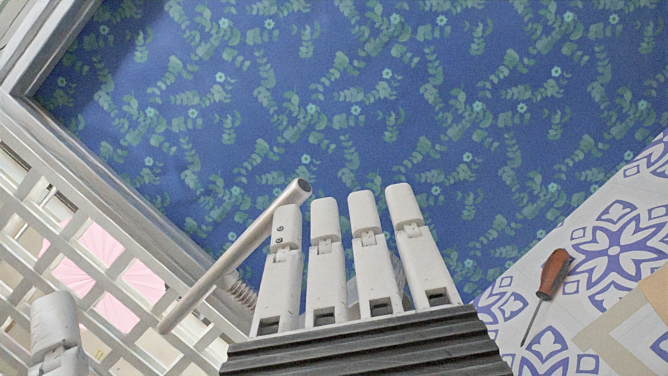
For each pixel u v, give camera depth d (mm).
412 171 509
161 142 509
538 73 479
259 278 547
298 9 470
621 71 475
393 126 497
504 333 446
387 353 88
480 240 526
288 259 151
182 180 519
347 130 500
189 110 499
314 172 512
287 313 124
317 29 474
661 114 485
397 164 507
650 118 486
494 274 536
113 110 502
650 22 462
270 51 481
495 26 468
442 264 130
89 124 506
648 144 493
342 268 142
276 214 178
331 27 474
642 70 474
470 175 508
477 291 542
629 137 492
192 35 480
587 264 424
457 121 494
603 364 323
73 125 507
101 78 493
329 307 123
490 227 522
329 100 492
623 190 467
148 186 522
